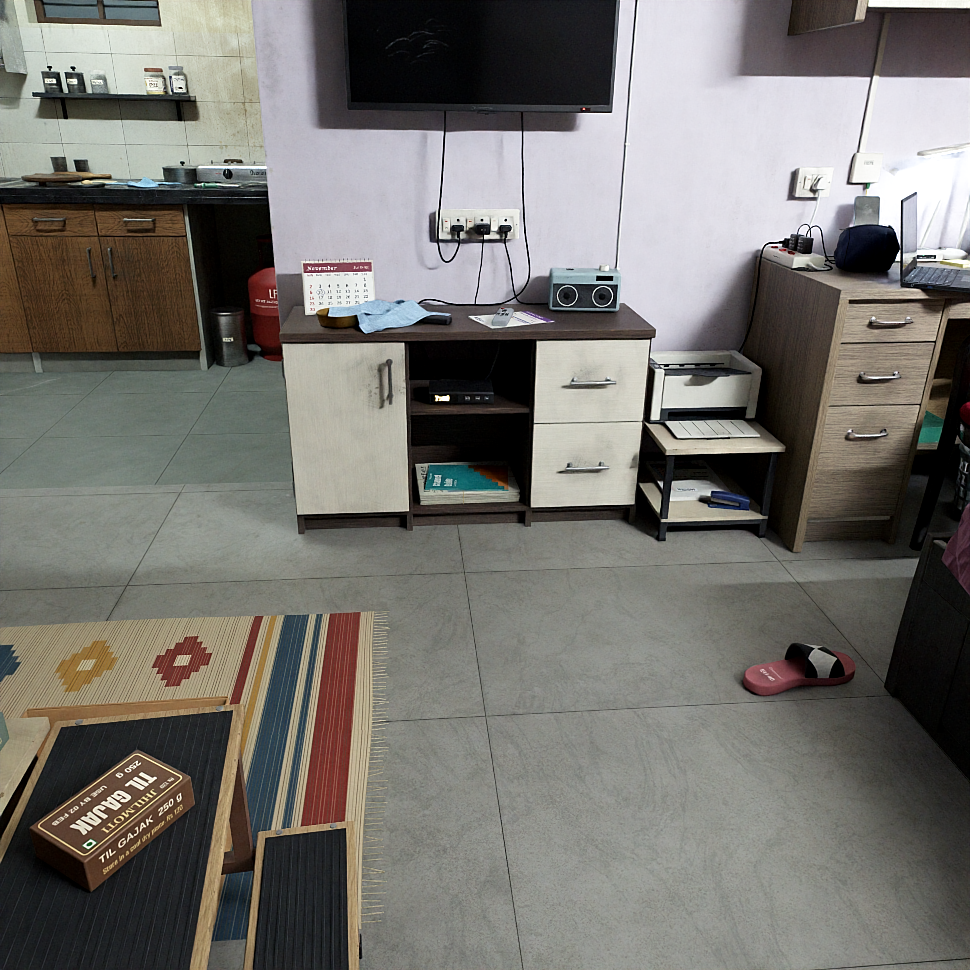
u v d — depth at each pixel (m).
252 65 4.072
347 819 1.484
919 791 1.568
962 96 2.491
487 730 1.707
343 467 2.399
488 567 2.323
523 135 2.343
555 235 2.541
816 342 2.245
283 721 1.720
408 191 2.451
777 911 1.328
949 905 1.344
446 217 2.457
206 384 3.859
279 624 2.046
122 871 0.832
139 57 4.015
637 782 1.579
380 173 2.424
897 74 2.449
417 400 2.453
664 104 2.421
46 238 3.745
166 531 2.502
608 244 2.567
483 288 2.585
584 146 2.447
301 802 1.519
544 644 1.987
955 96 2.489
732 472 2.845
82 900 0.802
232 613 2.096
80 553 2.373
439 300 2.553
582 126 2.424
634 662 1.925
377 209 2.463
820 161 2.527
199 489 2.783
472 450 2.774
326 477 2.407
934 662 1.670
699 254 2.605
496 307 2.544
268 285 4.046
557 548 2.429
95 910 0.791
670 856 1.422
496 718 1.741
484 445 2.771
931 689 1.683
